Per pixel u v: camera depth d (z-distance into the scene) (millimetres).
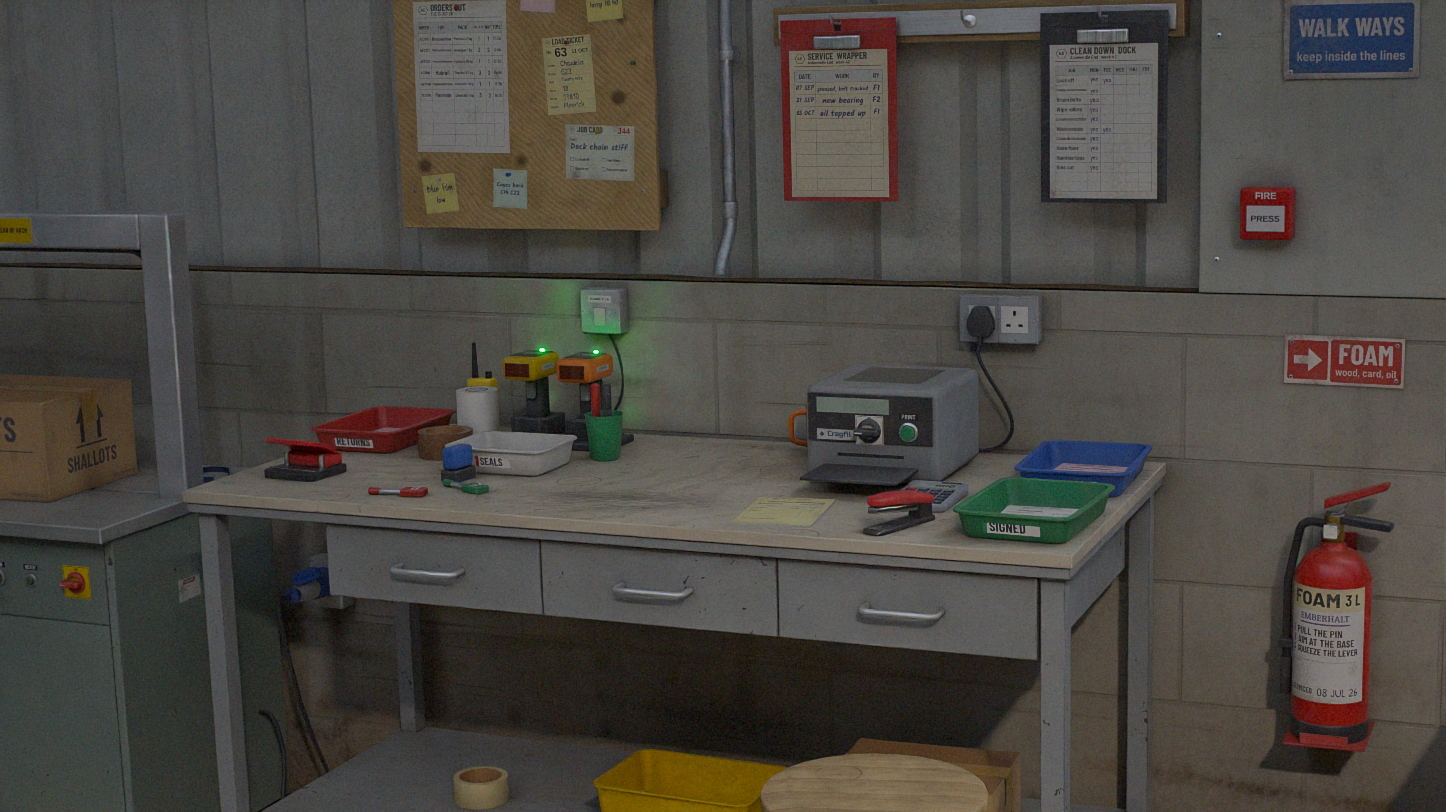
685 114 4038
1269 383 3631
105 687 3967
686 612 3363
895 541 3183
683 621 3368
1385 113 3479
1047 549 3108
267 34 4377
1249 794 3769
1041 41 3661
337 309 4354
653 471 3746
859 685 4035
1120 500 3416
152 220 4008
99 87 4600
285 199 4440
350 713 4517
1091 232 3768
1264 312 3613
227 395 4501
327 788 4044
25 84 4682
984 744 3954
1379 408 3565
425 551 3538
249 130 4435
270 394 4457
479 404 4010
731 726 4159
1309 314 3584
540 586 3461
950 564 3154
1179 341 3680
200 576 4156
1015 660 3901
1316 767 3713
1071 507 3351
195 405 4102
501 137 4117
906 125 3869
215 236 4549
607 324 4069
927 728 3994
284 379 4436
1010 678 3911
